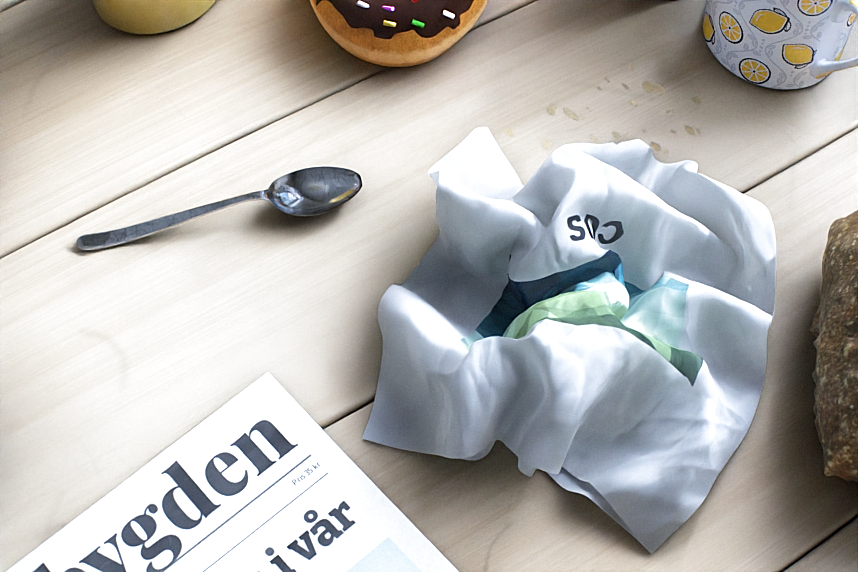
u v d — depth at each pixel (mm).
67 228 585
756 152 609
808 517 506
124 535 496
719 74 636
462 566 497
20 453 522
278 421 525
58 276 570
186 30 652
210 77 634
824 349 502
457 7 612
